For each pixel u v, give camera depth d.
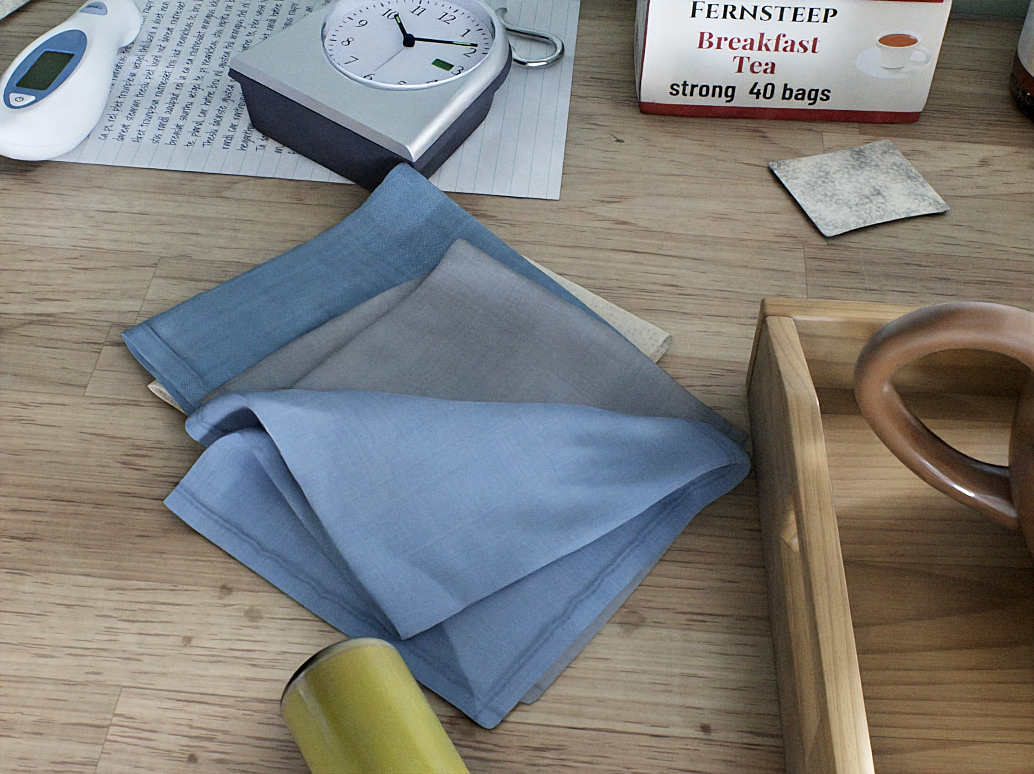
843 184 0.691
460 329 0.603
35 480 0.559
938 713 0.489
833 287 0.649
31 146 0.660
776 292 0.645
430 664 0.502
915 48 0.705
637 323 0.615
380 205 0.649
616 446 0.549
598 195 0.689
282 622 0.518
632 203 0.685
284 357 0.587
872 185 0.691
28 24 0.774
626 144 0.717
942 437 0.576
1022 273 0.659
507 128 0.721
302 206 0.677
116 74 0.743
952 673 0.500
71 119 0.674
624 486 0.540
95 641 0.510
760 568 0.540
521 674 0.501
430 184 0.649
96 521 0.546
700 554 0.544
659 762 0.484
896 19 0.694
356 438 0.541
